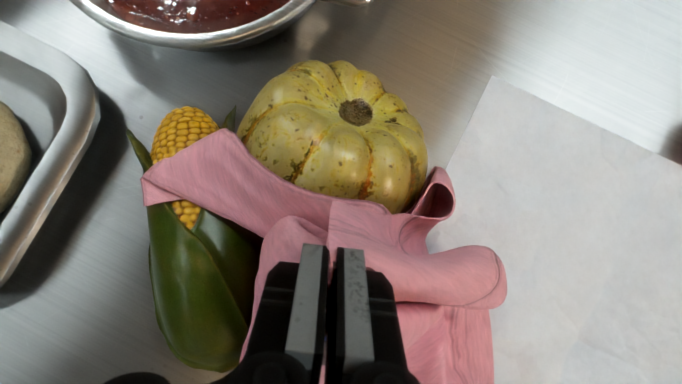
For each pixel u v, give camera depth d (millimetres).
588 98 258
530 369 235
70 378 234
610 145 253
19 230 223
